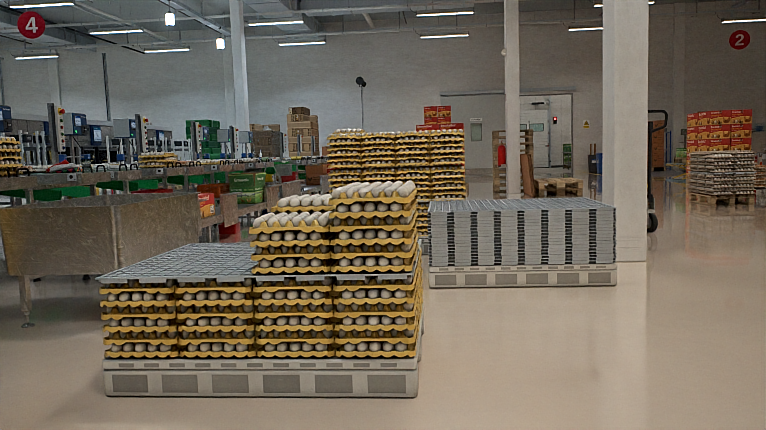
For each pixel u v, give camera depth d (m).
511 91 12.513
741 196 8.874
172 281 2.371
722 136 12.343
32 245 3.379
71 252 3.364
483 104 22.303
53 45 21.873
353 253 2.255
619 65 4.684
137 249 3.529
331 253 2.283
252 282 2.346
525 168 12.068
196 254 2.880
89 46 21.135
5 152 3.974
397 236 2.234
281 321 2.310
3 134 9.412
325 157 15.107
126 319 2.374
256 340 2.341
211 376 2.350
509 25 12.384
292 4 17.518
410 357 2.295
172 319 2.392
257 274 2.340
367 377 2.292
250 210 7.702
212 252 2.924
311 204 2.590
